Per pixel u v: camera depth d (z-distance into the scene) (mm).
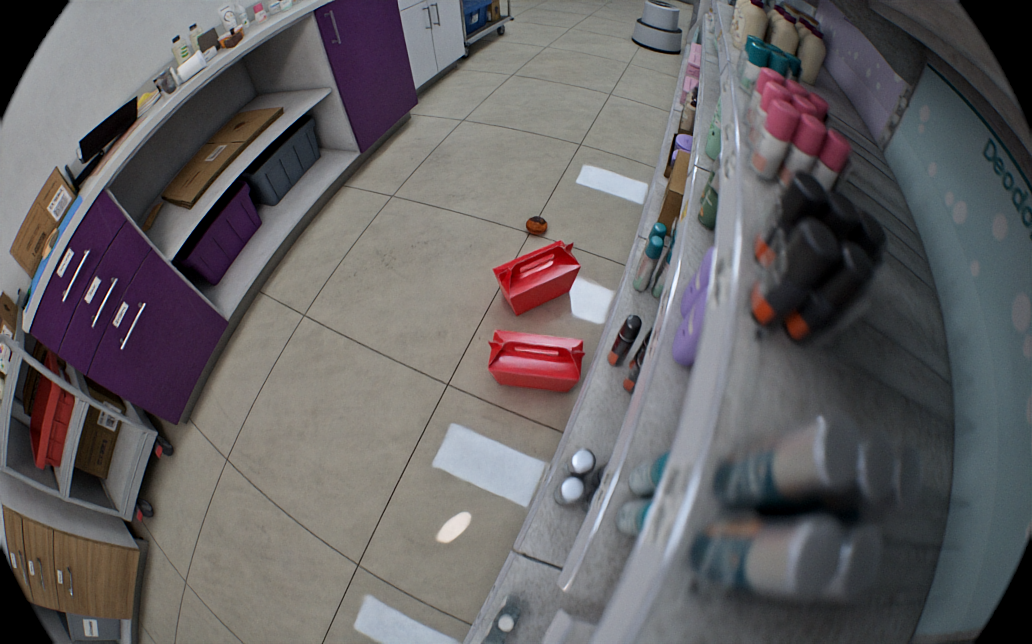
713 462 216
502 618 533
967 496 118
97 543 458
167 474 934
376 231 1373
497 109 1734
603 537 457
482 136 1620
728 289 281
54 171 285
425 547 888
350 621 773
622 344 799
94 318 523
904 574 133
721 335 264
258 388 1099
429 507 939
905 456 103
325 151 1482
